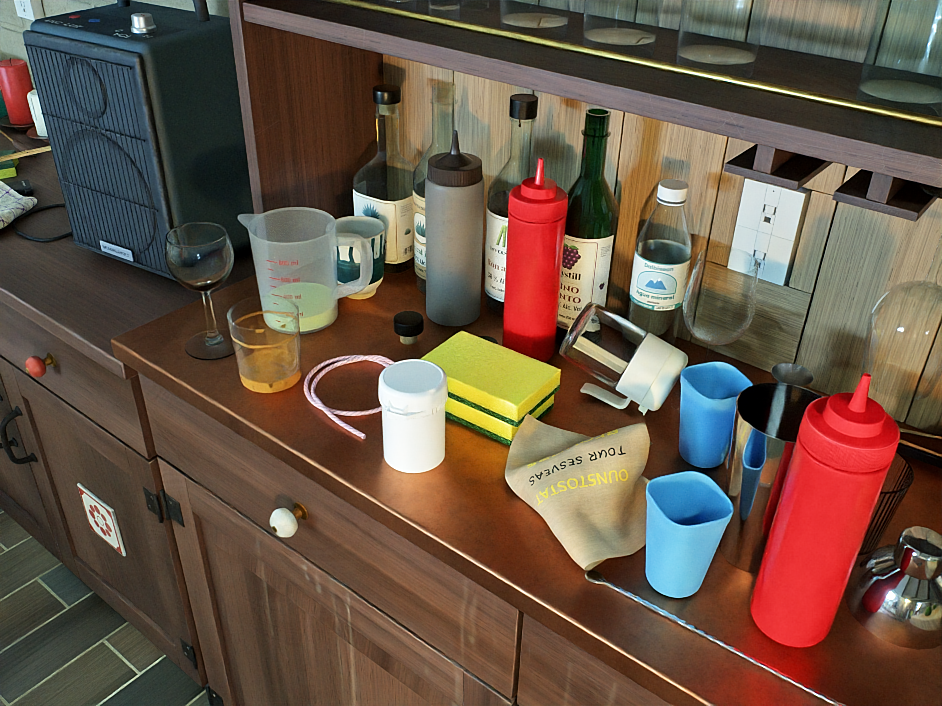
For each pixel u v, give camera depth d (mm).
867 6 845
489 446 952
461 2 1077
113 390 1282
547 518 825
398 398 859
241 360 1085
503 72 856
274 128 1164
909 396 983
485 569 805
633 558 817
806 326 1026
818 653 730
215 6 1490
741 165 751
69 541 1759
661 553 748
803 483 650
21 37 1959
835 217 951
